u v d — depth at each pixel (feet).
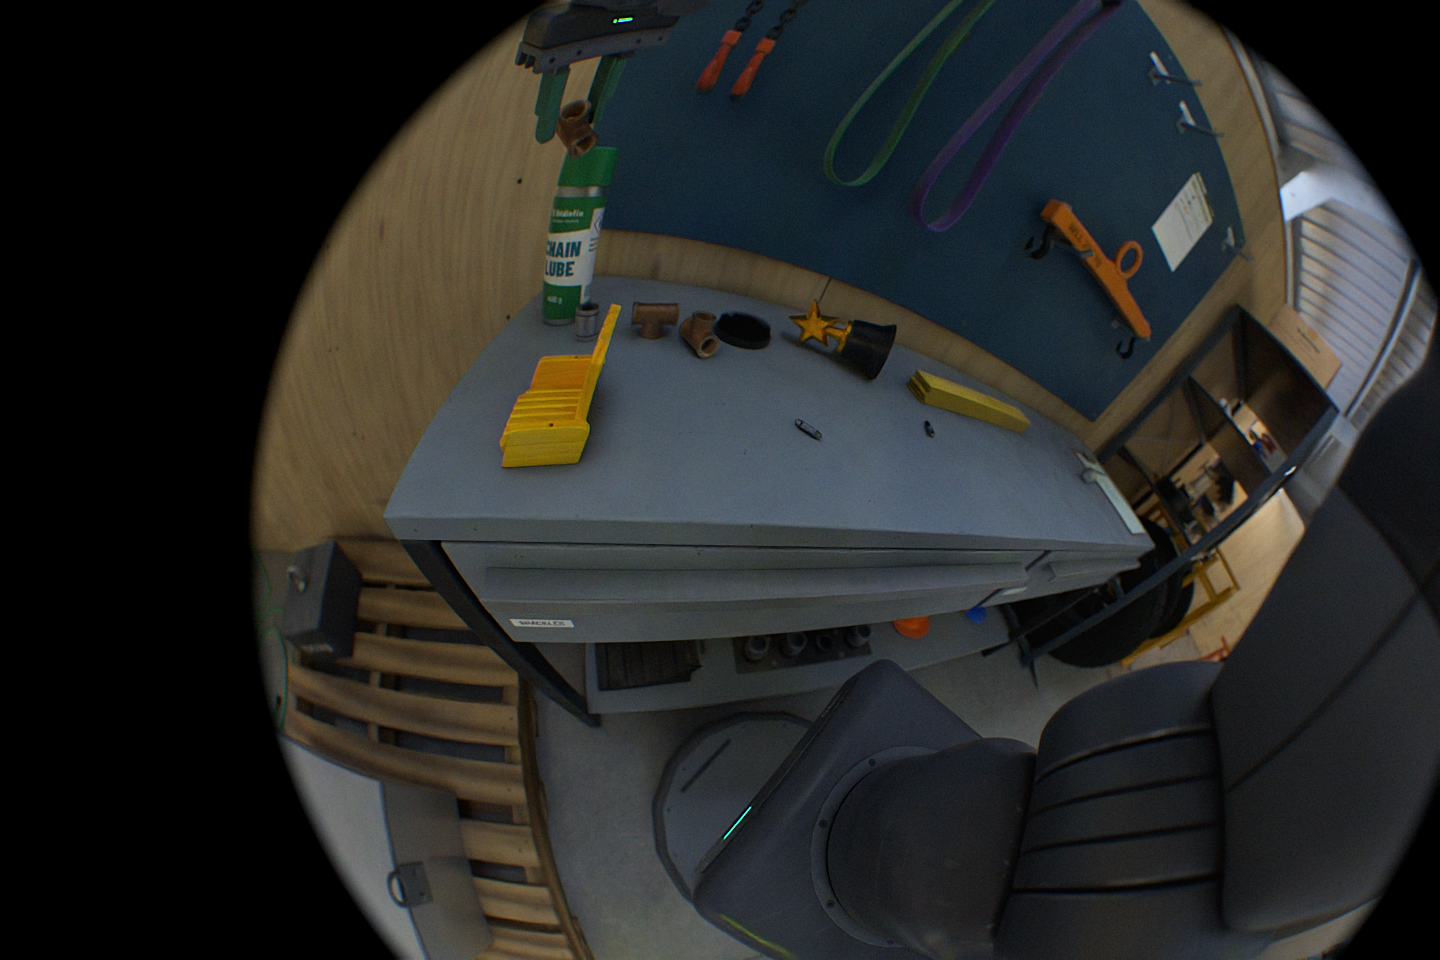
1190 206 1.263
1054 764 0.365
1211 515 11.560
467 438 0.504
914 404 1.724
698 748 2.114
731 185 1.109
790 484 0.978
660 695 2.369
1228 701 0.204
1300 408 2.114
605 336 0.540
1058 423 3.656
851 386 1.515
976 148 1.142
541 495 0.580
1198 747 0.220
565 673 2.417
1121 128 0.837
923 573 1.346
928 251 1.728
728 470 0.897
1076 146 1.057
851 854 0.514
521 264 0.895
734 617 1.243
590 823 1.804
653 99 0.531
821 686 3.103
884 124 0.987
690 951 1.462
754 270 1.603
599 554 0.724
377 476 0.924
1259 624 0.179
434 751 1.134
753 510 0.864
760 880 0.500
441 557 0.476
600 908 1.345
